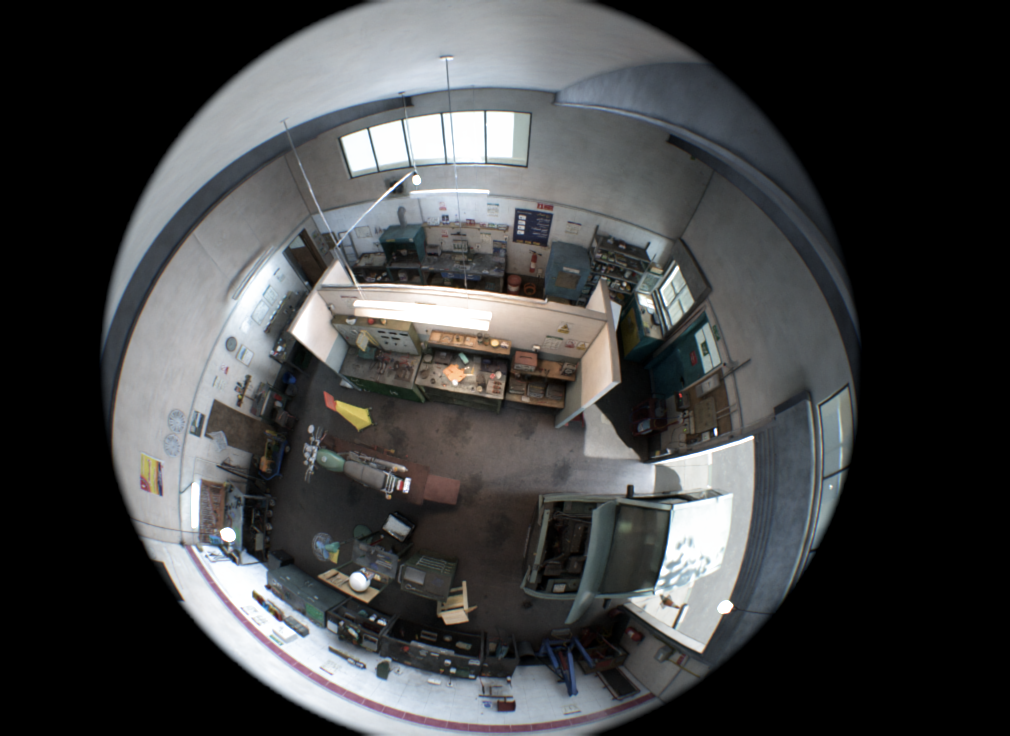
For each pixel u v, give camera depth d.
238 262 2.366
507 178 3.004
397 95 1.304
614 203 2.885
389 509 3.298
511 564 2.883
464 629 2.272
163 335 1.021
